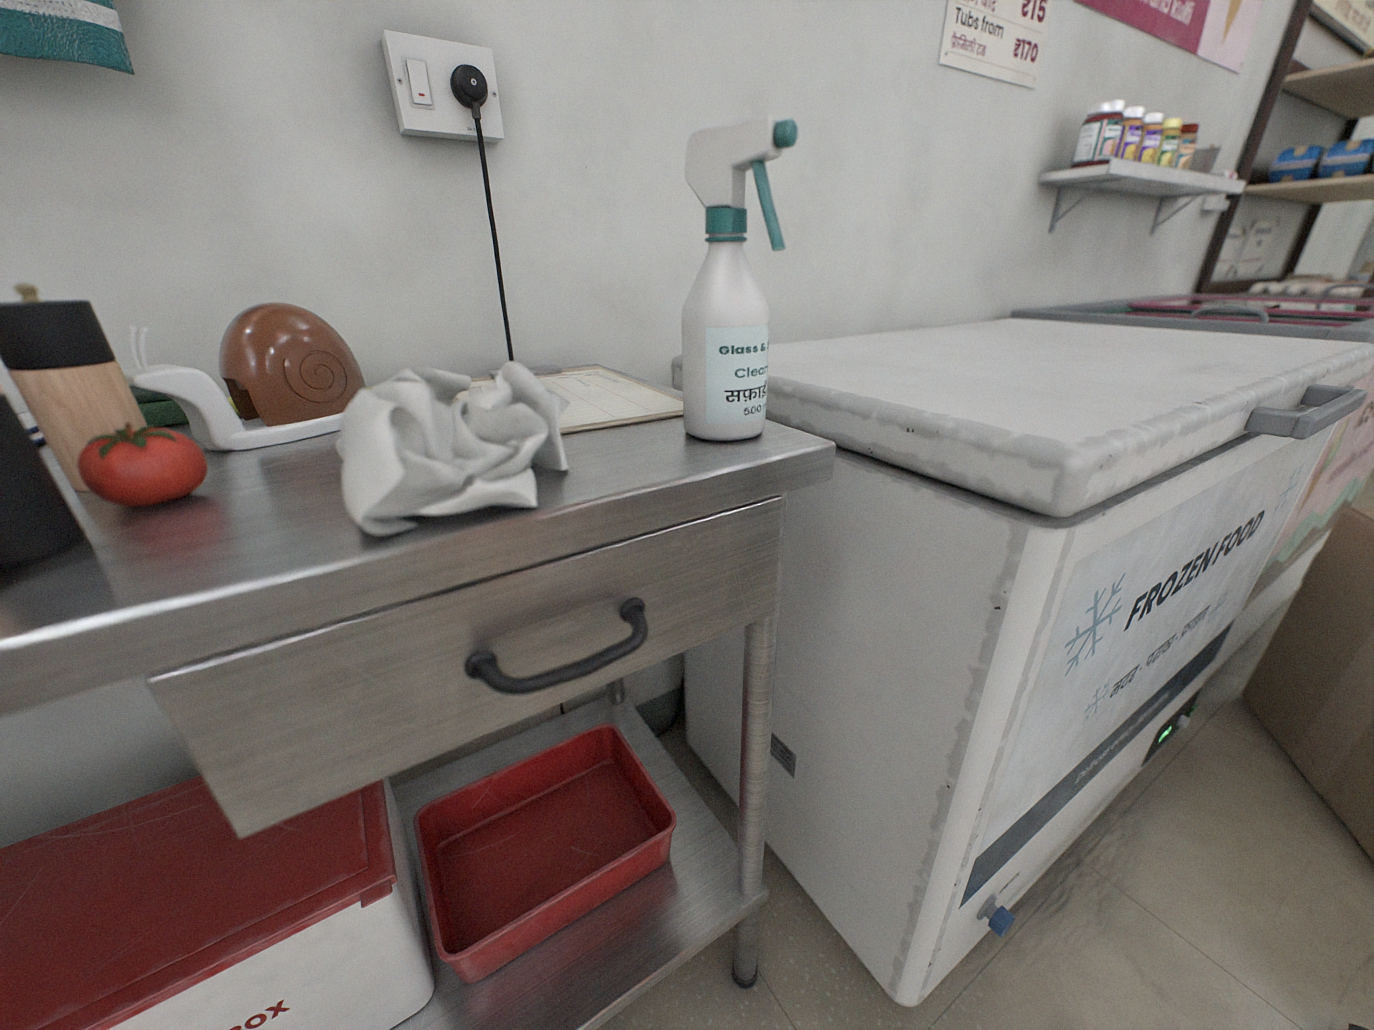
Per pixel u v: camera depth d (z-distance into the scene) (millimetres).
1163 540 575
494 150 695
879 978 765
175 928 474
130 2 502
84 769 695
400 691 329
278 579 265
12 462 269
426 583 305
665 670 1215
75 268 542
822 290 1068
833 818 763
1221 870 964
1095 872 964
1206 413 499
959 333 1023
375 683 318
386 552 288
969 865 625
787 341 1066
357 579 285
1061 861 982
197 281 592
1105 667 635
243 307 620
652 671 1194
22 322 324
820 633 685
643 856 718
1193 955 847
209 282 597
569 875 745
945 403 523
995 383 605
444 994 628
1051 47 1169
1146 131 1302
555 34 686
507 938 630
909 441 503
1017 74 1139
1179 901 918
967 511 471
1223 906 910
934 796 588
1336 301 1571
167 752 739
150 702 708
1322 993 801
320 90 590
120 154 531
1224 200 1815
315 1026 538
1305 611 1178
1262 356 745
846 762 706
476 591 332
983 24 1043
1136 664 717
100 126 519
